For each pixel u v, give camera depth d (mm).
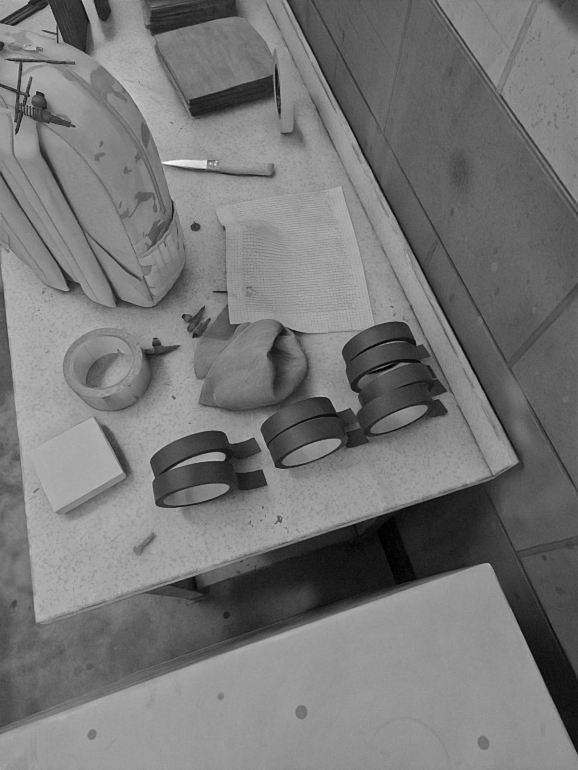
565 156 434
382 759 481
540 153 460
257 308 756
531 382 565
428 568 1116
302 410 594
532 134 464
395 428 679
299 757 480
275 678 506
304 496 651
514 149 492
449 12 533
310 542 1302
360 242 821
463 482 661
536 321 528
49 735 485
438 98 593
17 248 731
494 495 723
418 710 497
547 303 504
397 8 628
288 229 829
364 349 642
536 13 425
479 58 507
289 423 591
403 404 599
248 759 479
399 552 1320
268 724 490
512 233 528
